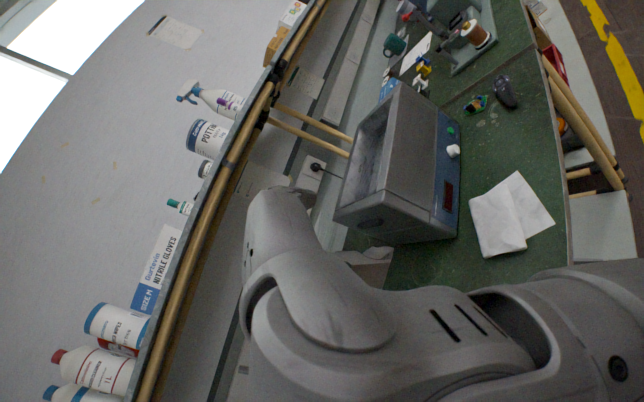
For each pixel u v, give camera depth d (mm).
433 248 462
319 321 57
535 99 333
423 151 413
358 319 59
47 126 598
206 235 713
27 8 685
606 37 732
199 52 860
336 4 1242
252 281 89
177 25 840
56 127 610
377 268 146
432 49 767
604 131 591
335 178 988
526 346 70
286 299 68
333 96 1030
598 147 458
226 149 538
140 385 398
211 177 512
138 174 701
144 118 736
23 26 722
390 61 1181
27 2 675
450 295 80
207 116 830
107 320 432
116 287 613
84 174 628
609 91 693
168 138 760
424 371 51
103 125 675
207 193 516
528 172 314
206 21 897
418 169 396
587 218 604
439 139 443
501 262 311
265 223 119
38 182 566
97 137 662
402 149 391
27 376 458
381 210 379
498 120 401
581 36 839
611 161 546
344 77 1082
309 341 54
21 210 533
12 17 649
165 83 786
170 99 784
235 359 707
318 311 60
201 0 906
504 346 53
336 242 935
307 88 1024
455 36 547
